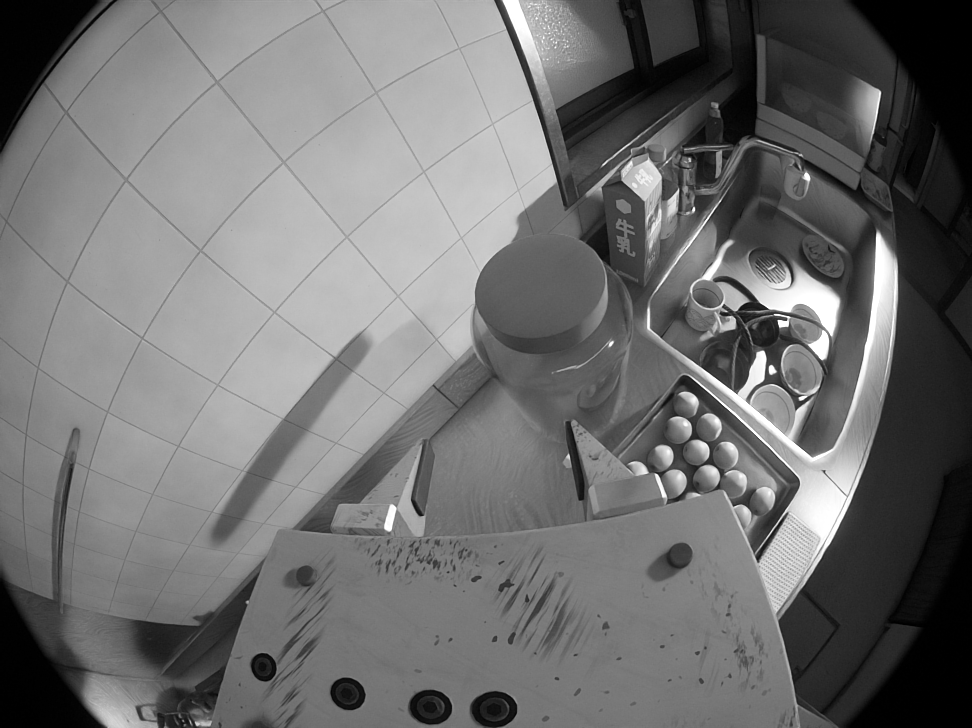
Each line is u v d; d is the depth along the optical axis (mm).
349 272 327
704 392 419
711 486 355
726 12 369
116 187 125
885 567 410
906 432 590
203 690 407
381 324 392
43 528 120
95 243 131
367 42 189
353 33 176
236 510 382
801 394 459
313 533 83
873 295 338
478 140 323
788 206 647
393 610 61
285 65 164
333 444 448
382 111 244
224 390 294
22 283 75
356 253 320
